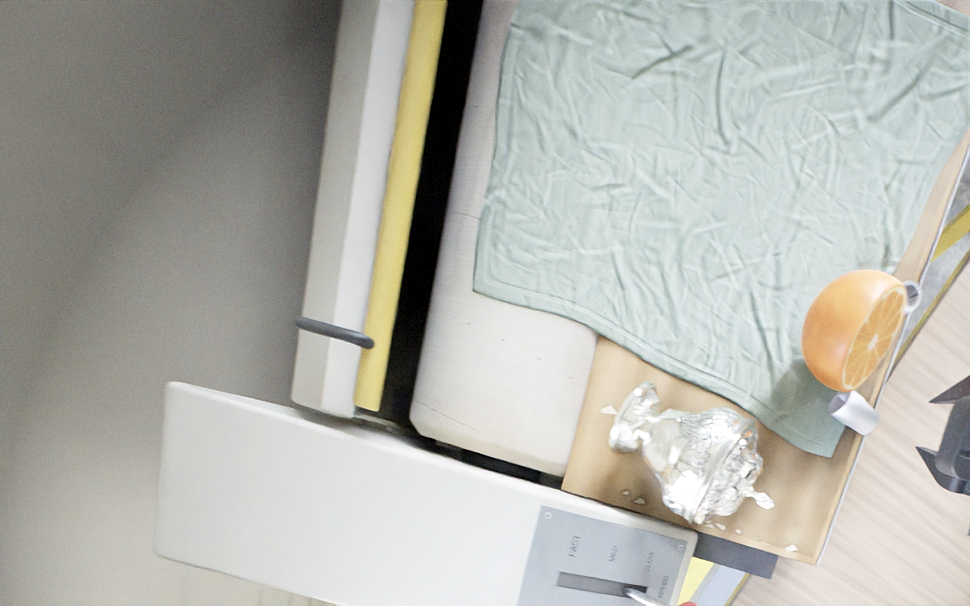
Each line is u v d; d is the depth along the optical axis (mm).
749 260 499
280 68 520
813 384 529
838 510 562
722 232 492
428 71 368
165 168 443
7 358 375
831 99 472
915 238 503
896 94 474
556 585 489
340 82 395
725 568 1254
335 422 538
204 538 443
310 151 584
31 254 372
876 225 497
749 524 559
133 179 422
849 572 640
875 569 641
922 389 594
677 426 456
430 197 531
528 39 420
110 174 405
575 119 435
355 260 410
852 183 488
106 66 384
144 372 473
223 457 428
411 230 524
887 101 475
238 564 449
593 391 520
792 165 482
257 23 485
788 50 461
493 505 449
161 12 409
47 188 371
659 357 514
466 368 475
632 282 498
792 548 568
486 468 546
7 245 359
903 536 633
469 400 480
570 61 423
